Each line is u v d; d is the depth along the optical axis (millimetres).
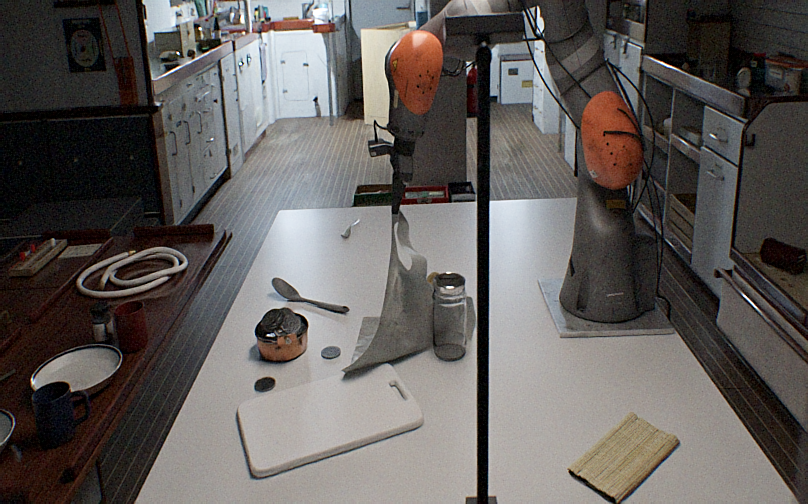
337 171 6451
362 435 1438
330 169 6524
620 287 1813
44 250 2484
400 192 1721
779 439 2732
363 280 2168
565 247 2330
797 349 2655
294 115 8760
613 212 1820
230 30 7645
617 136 1685
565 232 2452
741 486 1279
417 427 1482
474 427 1473
